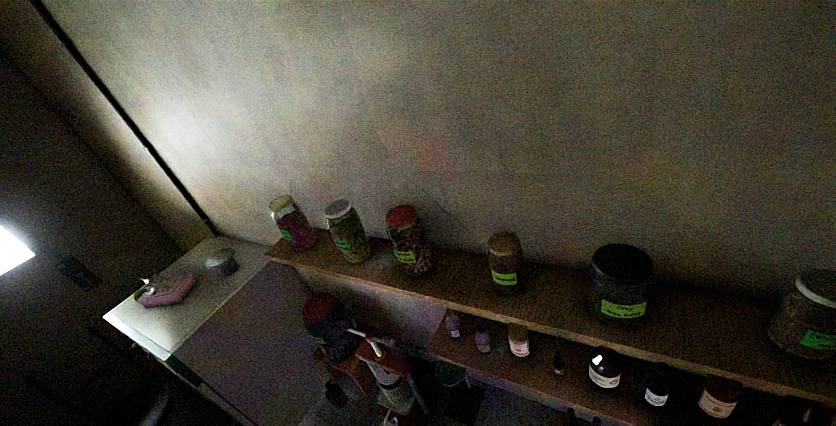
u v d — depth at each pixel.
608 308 0.701
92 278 2.264
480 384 1.547
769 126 0.528
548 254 0.907
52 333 2.128
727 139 0.564
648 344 0.686
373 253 1.171
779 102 0.506
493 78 0.685
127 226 2.408
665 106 0.576
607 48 0.564
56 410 2.174
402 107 0.835
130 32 1.186
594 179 0.716
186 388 2.849
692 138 0.587
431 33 0.688
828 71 0.463
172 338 1.398
